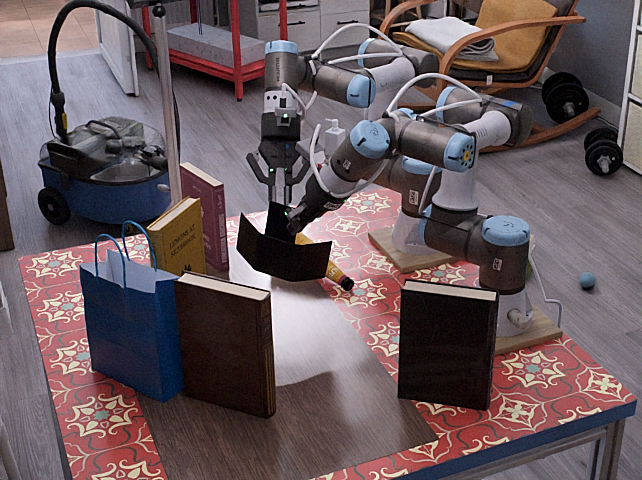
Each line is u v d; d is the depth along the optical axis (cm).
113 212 381.8
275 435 158.1
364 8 591.7
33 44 620.2
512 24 447.6
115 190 377.3
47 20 670.0
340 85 181.7
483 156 468.3
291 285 200.3
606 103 511.7
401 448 155.7
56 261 207.9
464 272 206.1
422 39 469.2
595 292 357.2
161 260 178.0
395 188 208.9
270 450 154.8
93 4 363.5
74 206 389.3
